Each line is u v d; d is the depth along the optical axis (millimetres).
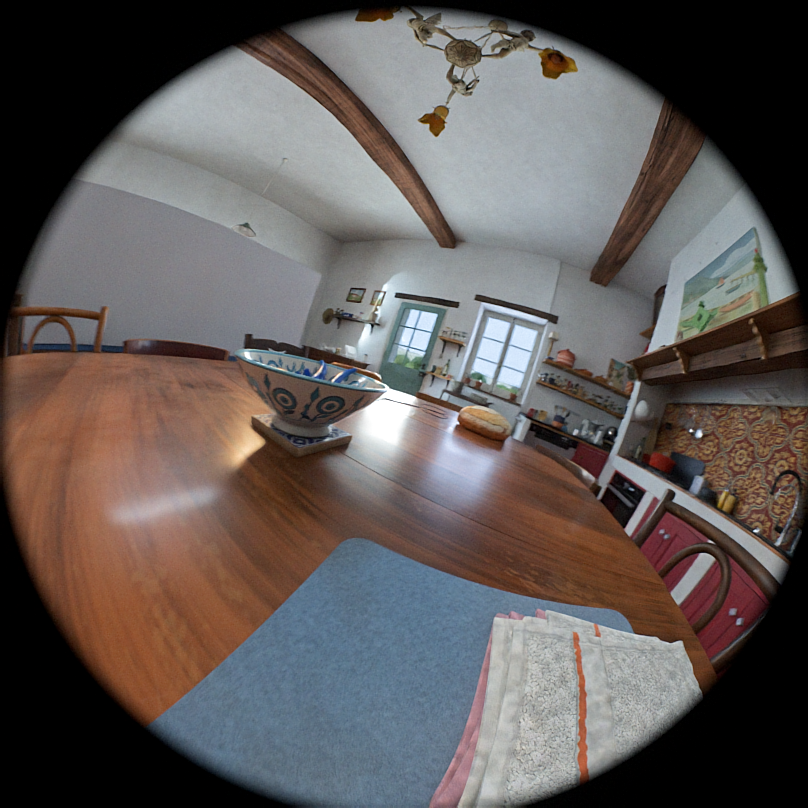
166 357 466
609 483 1604
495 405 3139
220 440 240
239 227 1651
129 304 390
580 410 2677
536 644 81
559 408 2793
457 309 3285
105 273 238
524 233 2273
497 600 143
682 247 798
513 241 2588
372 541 187
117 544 55
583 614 122
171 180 900
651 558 688
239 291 831
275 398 246
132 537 69
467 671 79
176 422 222
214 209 1757
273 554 132
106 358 251
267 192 2143
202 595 73
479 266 3066
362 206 2607
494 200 1832
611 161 586
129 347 372
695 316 641
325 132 1073
